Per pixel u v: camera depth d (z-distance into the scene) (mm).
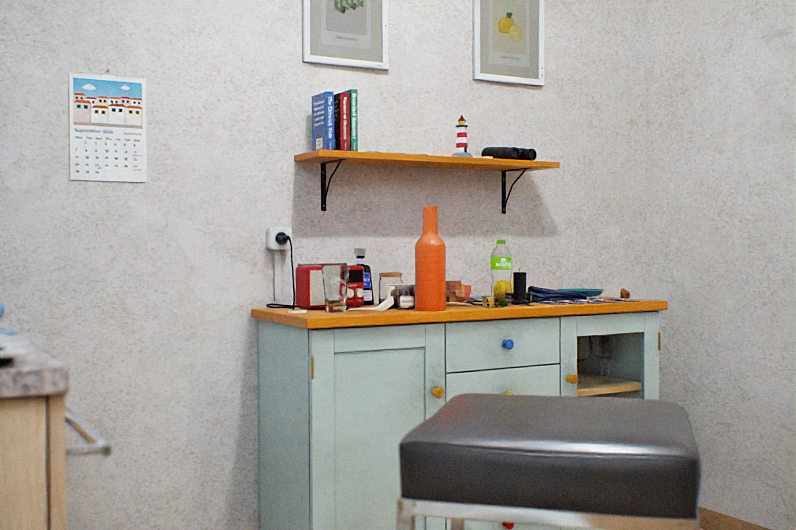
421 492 1213
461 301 2808
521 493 1171
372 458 2496
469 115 3132
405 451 1219
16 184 2429
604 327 2889
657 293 3493
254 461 2767
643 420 1276
